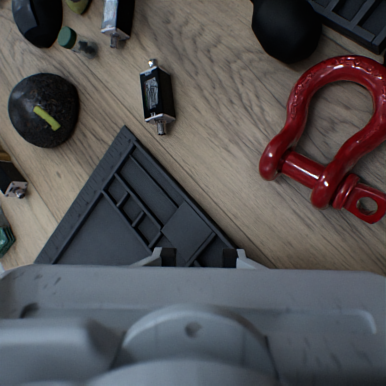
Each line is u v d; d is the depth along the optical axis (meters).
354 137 0.262
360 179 0.282
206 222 0.337
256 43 0.332
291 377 0.109
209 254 0.342
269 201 0.318
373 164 0.277
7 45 0.534
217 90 0.350
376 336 0.125
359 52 0.287
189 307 0.118
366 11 0.268
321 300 0.148
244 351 0.117
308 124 0.304
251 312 0.143
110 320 0.137
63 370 0.111
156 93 0.356
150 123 0.372
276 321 0.137
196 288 0.157
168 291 0.154
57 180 0.462
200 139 0.357
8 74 0.529
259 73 0.329
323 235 0.293
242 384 0.071
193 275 0.168
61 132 0.436
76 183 0.444
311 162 0.273
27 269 0.172
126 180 0.399
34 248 0.478
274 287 0.158
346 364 0.112
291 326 0.134
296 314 0.142
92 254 0.419
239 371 0.074
